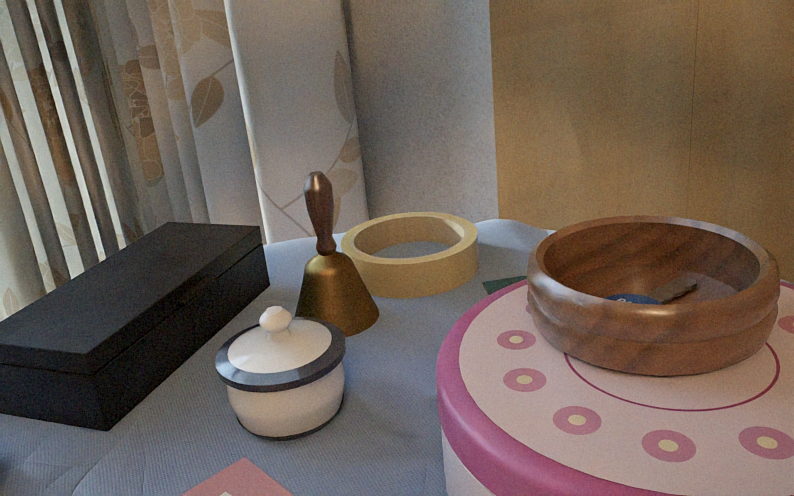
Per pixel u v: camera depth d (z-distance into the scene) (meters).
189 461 0.337
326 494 0.308
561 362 0.276
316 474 0.320
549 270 0.310
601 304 0.256
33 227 1.206
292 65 0.669
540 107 0.637
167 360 0.405
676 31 0.699
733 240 0.296
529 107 0.630
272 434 0.340
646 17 0.674
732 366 0.263
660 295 0.296
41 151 1.180
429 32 0.660
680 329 0.247
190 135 0.861
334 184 0.721
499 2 0.585
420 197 0.753
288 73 0.670
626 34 0.667
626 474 0.218
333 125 0.706
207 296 0.438
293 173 0.700
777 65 0.794
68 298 0.411
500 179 0.635
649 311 0.249
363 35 0.763
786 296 0.305
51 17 1.073
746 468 0.216
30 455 0.355
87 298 0.408
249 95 0.673
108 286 0.421
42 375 0.366
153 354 0.394
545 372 0.271
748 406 0.242
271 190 0.704
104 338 0.362
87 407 0.363
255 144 0.691
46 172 1.193
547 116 0.644
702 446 0.226
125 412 0.376
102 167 1.246
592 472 0.220
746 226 0.846
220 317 0.451
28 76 1.067
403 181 0.775
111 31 1.001
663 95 0.714
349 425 0.350
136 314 0.383
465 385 0.268
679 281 0.306
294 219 0.715
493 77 0.602
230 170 0.786
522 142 0.637
